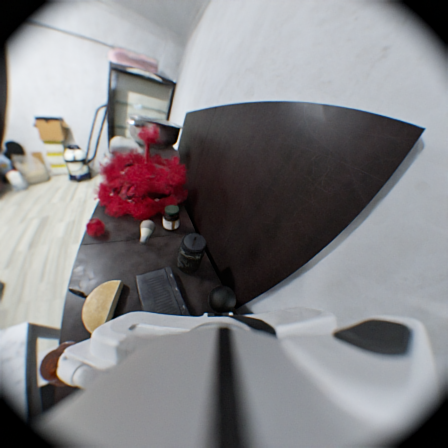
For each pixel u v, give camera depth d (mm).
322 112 152
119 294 238
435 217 62
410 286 82
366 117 102
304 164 201
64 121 897
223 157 417
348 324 147
